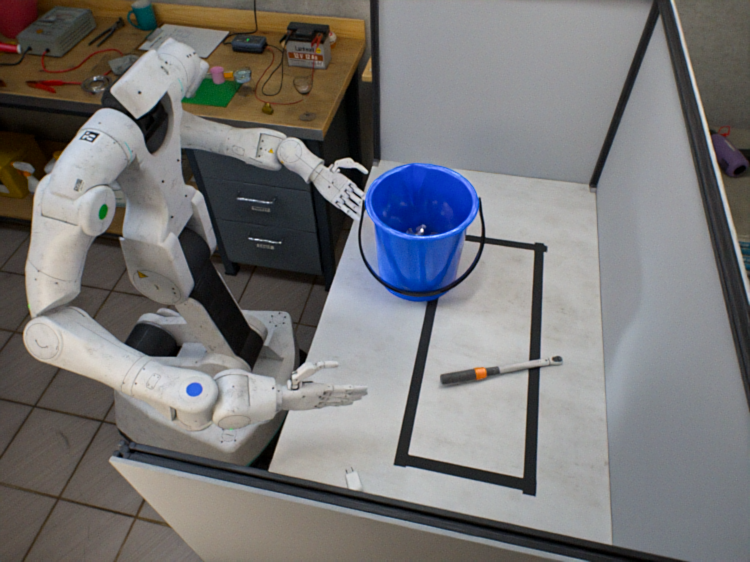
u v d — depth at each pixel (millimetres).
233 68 2134
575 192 1760
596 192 1748
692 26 1960
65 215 989
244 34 2304
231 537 759
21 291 2637
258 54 2197
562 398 1308
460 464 1214
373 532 599
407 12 1498
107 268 2716
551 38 1468
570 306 1477
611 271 1428
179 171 1288
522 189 1775
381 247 1406
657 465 945
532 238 1638
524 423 1271
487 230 1664
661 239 1095
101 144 1016
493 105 1648
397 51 1587
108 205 1040
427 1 1465
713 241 816
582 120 1623
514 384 1335
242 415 1047
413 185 1497
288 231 2313
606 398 1300
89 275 2690
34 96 2051
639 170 1318
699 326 865
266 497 588
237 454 1748
